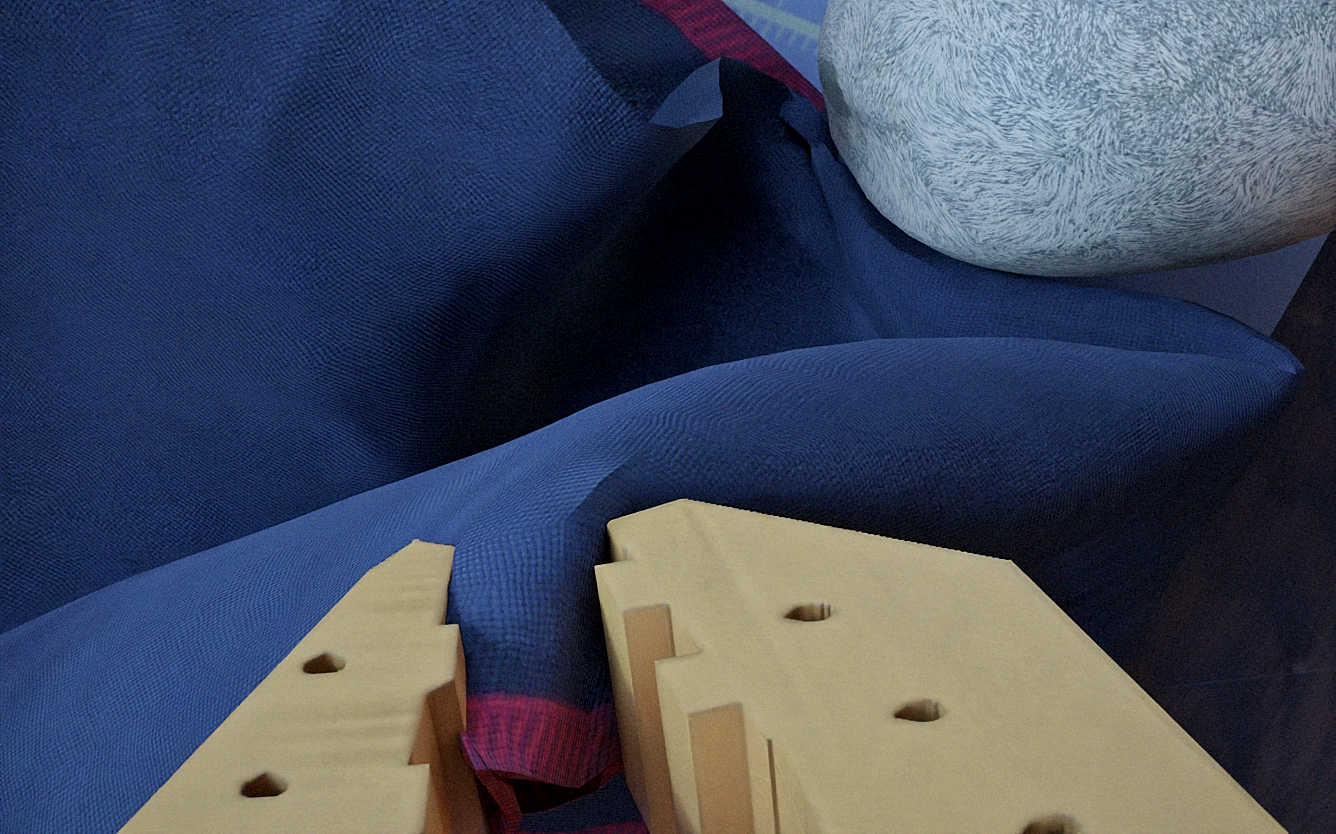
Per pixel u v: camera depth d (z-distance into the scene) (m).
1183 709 0.233
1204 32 0.161
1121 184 0.166
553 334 0.193
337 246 0.168
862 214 0.193
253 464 0.193
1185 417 0.158
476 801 0.103
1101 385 0.154
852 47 0.178
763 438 0.123
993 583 0.102
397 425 0.188
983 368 0.148
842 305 0.205
